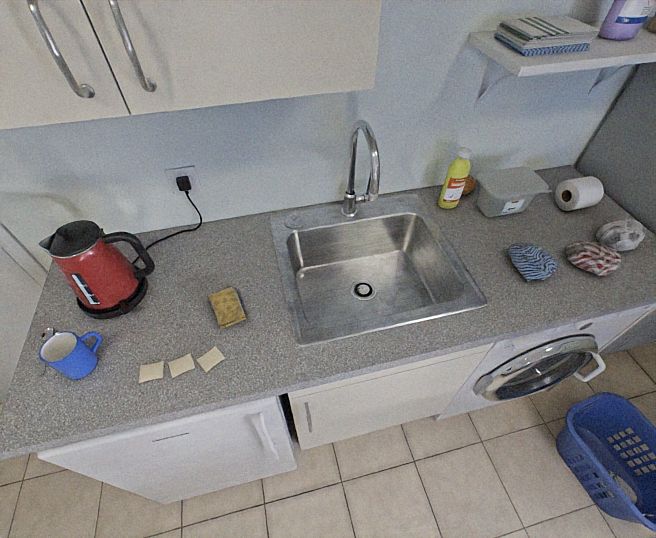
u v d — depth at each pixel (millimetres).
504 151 1263
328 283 1226
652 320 1549
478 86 1047
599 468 1298
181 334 903
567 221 1181
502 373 1221
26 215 1004
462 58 972
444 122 1113
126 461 930
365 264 1282
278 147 1040
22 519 1398
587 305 963
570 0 927
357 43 586
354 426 1347
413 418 1474
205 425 873
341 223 1168
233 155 1024
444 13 876
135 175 995
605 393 1477
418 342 890
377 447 1574
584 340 1181
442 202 1204
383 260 1295
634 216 1206
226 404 813
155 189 1043
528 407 1687
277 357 863
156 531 1374
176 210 1116
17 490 1461
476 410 1679
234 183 1095
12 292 1201
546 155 1329
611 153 1243
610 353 1801
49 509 1419
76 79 528
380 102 1012
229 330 911
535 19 865
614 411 1500
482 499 1446
